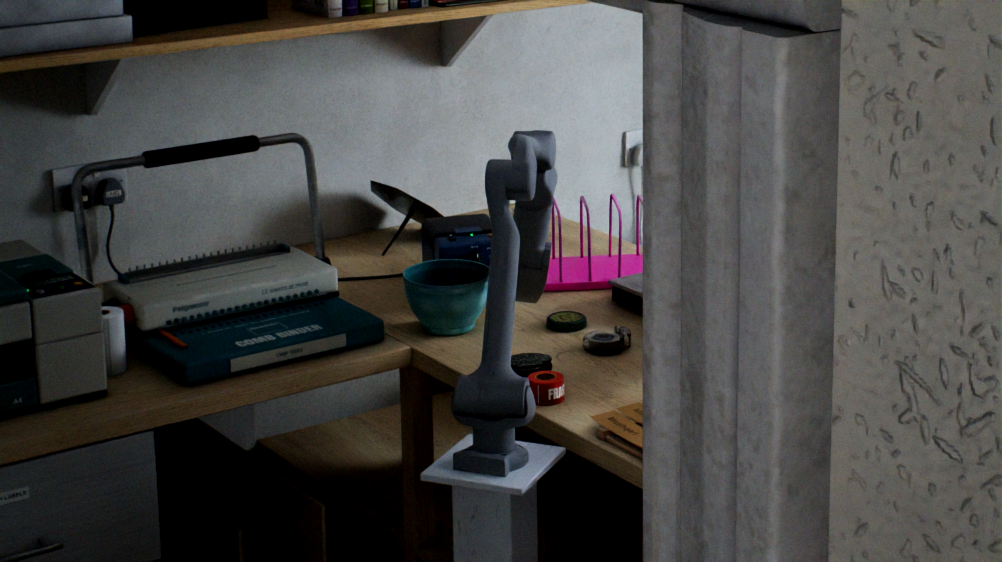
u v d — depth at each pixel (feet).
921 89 1.109
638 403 10.241
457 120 13.917
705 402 1.235
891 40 1.123
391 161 13.631
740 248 1.184
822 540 1.229
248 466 12.021
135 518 10.357
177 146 11.412
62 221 12.186
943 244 1.113
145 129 12.423
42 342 10.155
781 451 1.190
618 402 10.436
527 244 11.047
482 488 9.547
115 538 10.305
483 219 12.397
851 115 1.159
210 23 11.865
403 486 11.652
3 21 10.875
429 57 13.670
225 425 13.040
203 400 10.483
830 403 1.210
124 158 11.197
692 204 1.227
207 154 11.472
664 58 1.252
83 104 12.131
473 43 13.881
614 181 14.933
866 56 1.141
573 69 14.486
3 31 10.854
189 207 12.718
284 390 10.790
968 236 1.096
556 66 14.382
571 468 11.526
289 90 13.022
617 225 15.033
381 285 12.399
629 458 9.690
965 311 1.106
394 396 14.017
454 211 14.047
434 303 11.304
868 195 1.157
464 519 9.758
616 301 12.024
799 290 1.174
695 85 1.205
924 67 1.105
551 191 10.828
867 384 1.182
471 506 9.728
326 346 11.074
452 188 13.999
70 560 10.164
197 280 11.402
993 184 1.075
